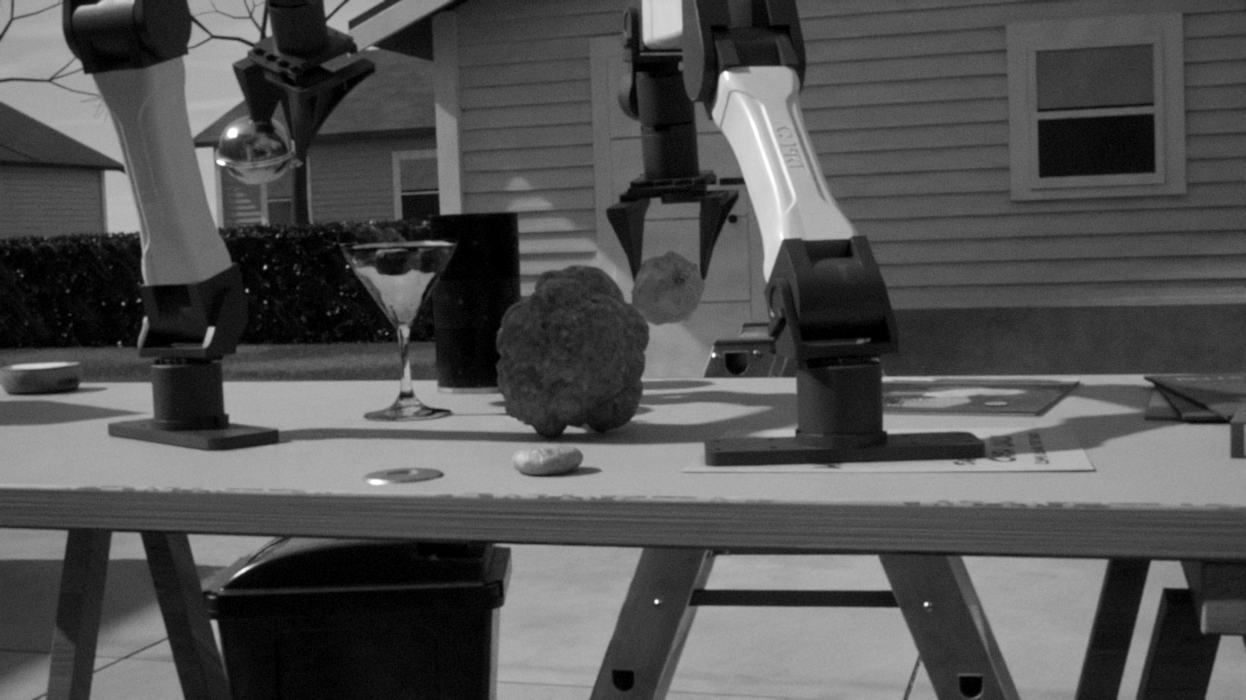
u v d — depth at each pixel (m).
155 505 1.071
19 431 1.449
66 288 14.789
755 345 2.099
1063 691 2.889
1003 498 0.901
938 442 1.068
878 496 0.925
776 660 3.183
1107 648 1.488
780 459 1.061
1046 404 1.319
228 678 2.104
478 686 2.107
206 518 1.059
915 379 1.574
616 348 1.230
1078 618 3.415
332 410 1.533
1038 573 3.870
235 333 1.340
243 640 2.095
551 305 1.236
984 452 1.058
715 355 2.108
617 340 1.231
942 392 1.448
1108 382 1.514
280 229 14.072
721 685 3.022
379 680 2.120
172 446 1.293
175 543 1.826
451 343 1.646
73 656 1.868
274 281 14.075
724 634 3.407
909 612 2.083
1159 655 0.949
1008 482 0.956
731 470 1.044
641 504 0.960
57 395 1.815
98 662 3.358
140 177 1.289
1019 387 1.464
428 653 2.116
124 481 1.103
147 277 1.327
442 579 2.098
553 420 1.238
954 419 1.275
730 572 4.028
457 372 1.645
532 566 4.196
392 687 2.121
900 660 3.145
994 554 0.895
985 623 2.449
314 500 1.031
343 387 1.779
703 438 1.218
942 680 2.080
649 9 1.436
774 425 1.282
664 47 1.446
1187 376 1.437
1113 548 0.874
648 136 1.501
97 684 3.183
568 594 3.849
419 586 2.079
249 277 14.153
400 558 2.095
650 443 1.201
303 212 24.617
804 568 4.040
